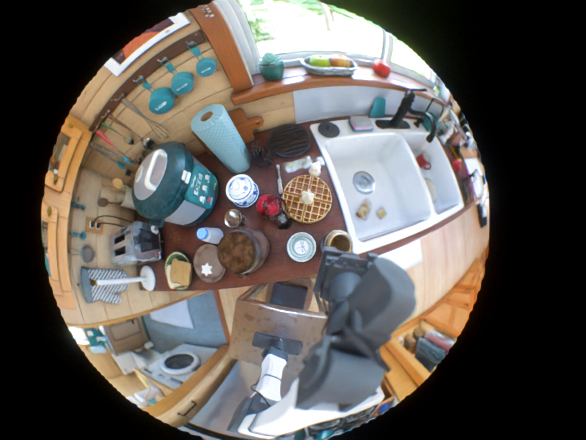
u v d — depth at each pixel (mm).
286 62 365
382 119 514
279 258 529
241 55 272
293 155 563
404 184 564
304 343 480
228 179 623
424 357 432
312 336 480
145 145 455
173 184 376
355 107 511
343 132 545
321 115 569
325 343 112
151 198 369
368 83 330
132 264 596
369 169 687
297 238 517
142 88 254
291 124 590
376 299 104
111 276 472
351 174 705
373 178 676
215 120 345
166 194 373
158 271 632
